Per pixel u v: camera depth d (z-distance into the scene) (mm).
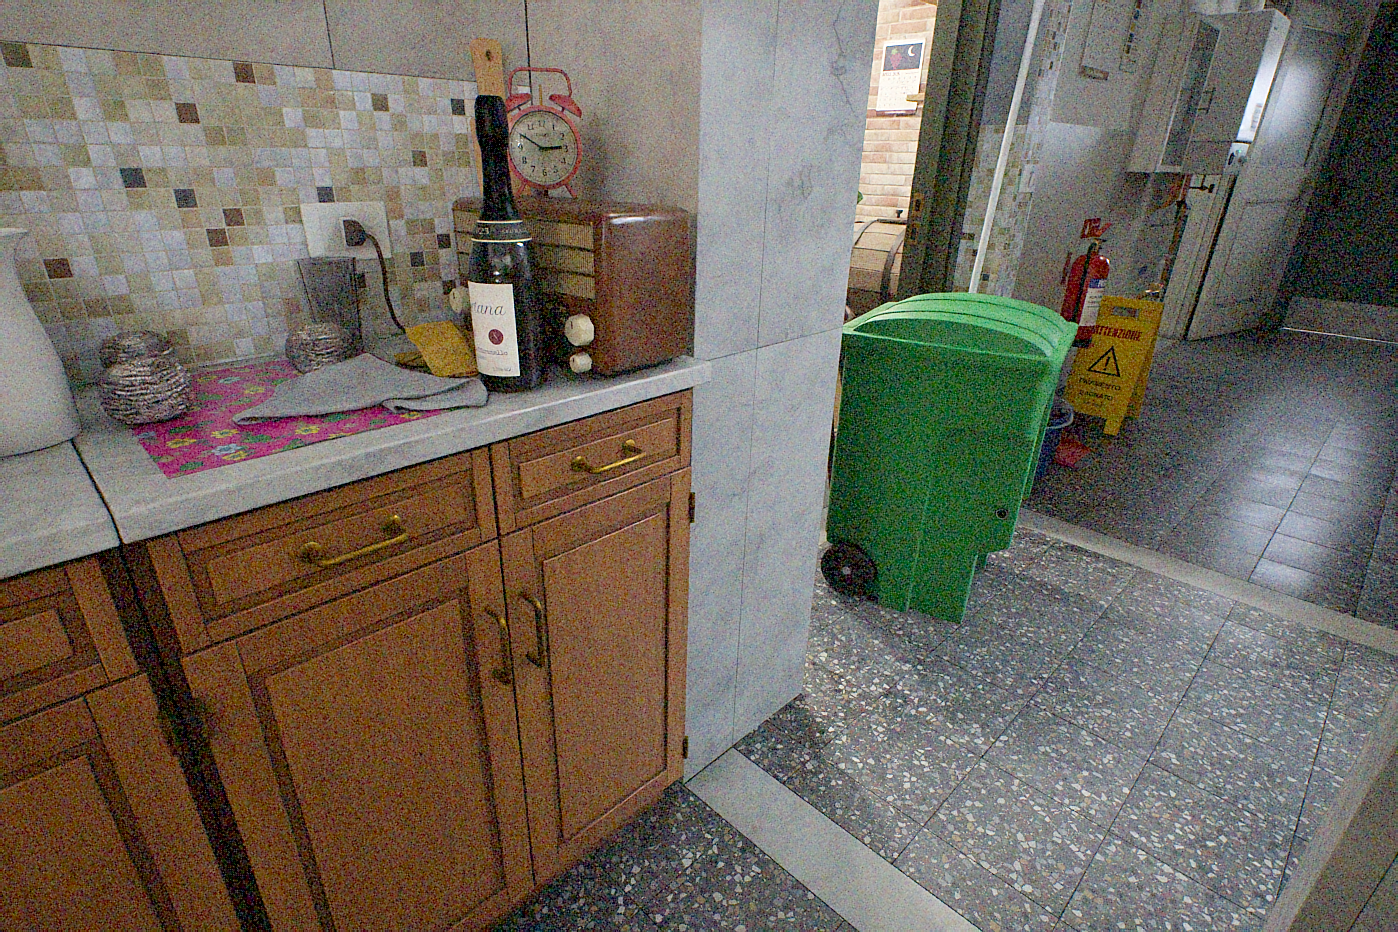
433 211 1126
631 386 924
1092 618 1996
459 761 939
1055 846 1330
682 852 1307
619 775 1204
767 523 1365
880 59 4824
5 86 765
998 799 1426
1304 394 3977
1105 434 3344
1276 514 2607
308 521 704
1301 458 3109
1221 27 3210
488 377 869
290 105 949
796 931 1176
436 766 914
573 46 1075
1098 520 2542
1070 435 3325
